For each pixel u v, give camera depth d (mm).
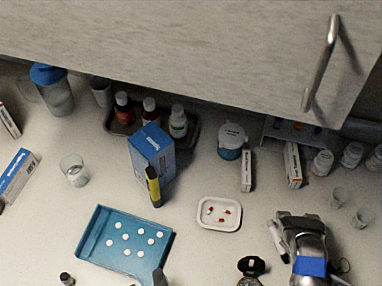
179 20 513
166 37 543
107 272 977
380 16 435
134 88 1206
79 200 1059
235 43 520
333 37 434
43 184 1079
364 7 431
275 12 466
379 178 1082
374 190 1067
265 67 540
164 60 581
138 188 1073
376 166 1066
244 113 1165
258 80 564
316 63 512
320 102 567
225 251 998
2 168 1100
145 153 924
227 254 995
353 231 1019
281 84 558
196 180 1082
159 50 567
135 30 548
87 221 1034
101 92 1119
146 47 569
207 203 1047
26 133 1148
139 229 999
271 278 969
